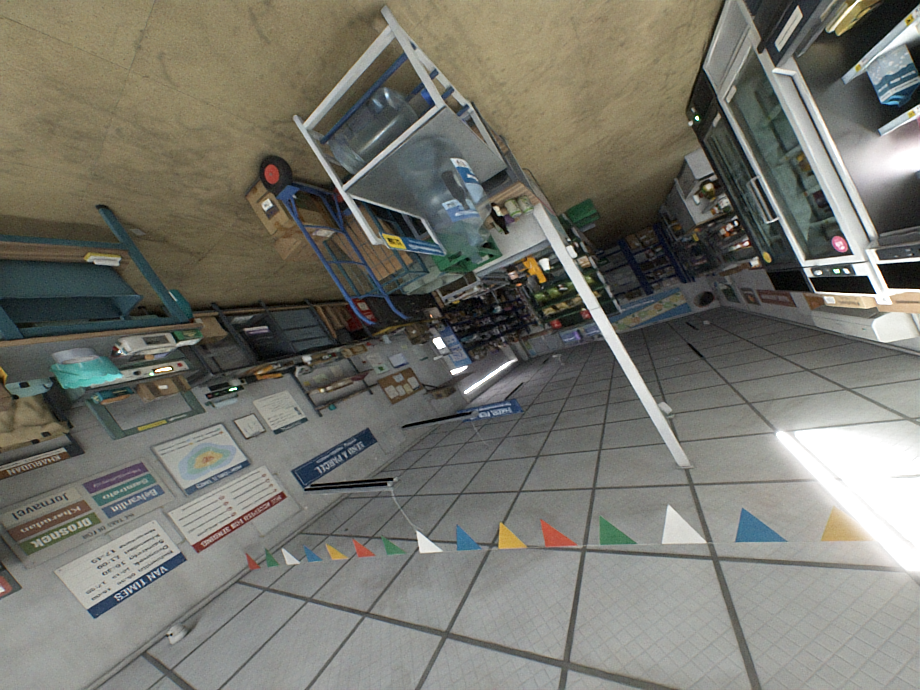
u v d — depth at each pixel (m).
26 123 0.981
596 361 6.487
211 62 0.991
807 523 1.455
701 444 2.353
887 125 1.236
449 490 3.034
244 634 2.027
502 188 1.619
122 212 1.468
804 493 1.621
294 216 1.553
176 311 1.430
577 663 1.217
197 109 1.120
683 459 2.138
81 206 1.356
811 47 1.278
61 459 2.224
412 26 1.093
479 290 2.748
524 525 2.136
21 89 0.894
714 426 2.535
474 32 1.193
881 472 1.586
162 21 0.855
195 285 2.446
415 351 6.107
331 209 1.796
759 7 1.251
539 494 2.441
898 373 2.381
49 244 1.208
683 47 1.680
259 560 2.900
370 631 1.706
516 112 1.734
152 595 2.350
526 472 2.858
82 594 2.120
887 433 1.828
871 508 1.421
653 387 3.876
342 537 2.844
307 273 2.995
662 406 2.945
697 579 1.375
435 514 2.682
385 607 1.839
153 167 1.290
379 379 5.038
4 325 1.032
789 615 1.135
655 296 8.340
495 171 1.555
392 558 2.281
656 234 7.819
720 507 1.717
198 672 1.841
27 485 2.141
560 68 1.525
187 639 2.176
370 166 1.212
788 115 1.421
